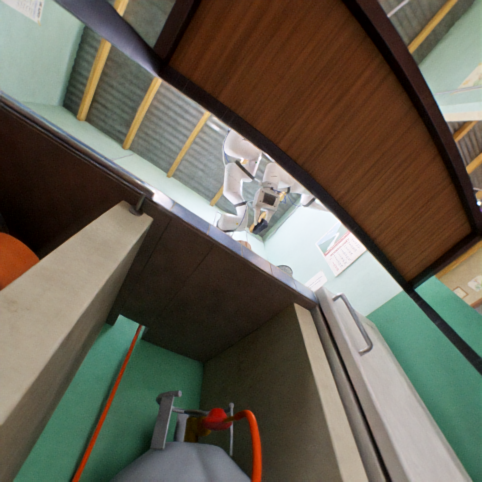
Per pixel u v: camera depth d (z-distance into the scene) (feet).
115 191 1.335
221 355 2.504
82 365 1.756
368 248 1.850
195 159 6.972
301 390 1.306
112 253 0.979
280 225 7.856
